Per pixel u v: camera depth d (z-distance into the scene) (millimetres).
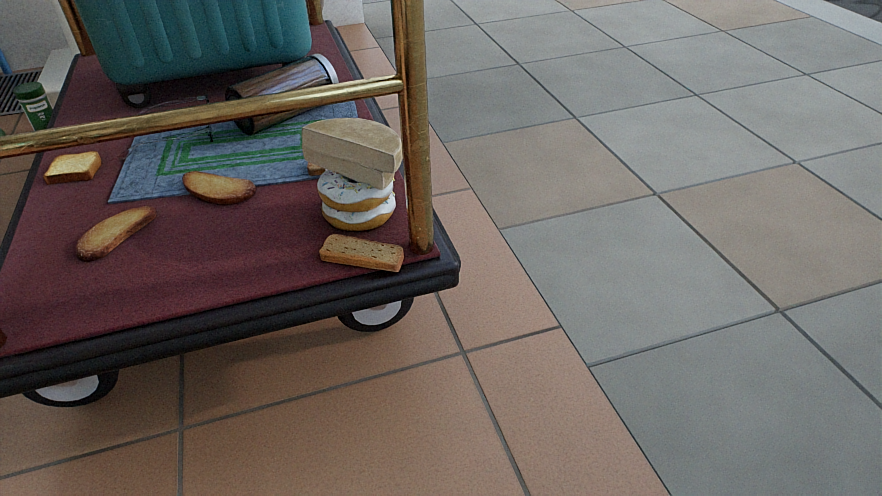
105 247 773
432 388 838
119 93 1064
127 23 982
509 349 888
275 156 949
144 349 680
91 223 832
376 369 866
